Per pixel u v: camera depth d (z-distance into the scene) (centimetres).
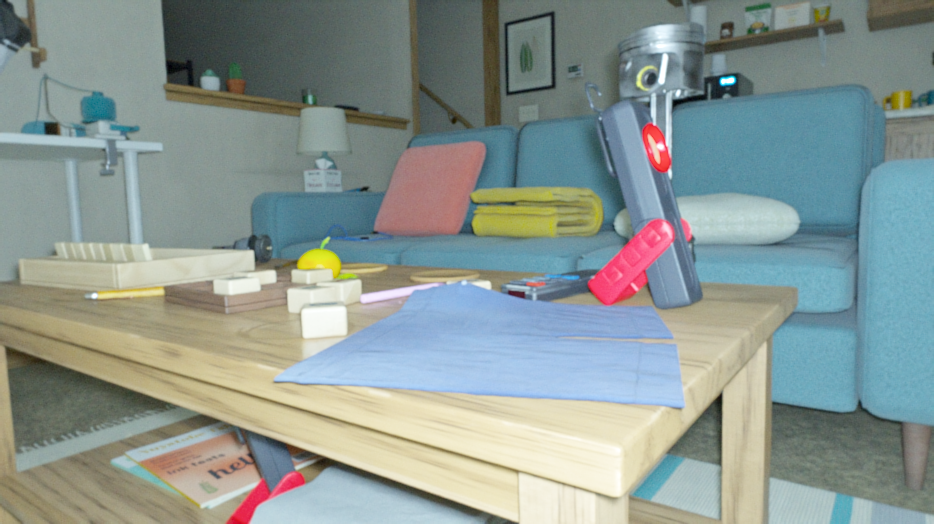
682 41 64.4
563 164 204.7
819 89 163.9
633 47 66.3
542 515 31.5
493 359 39.8
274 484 71.6
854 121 156.9
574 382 34.4
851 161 156.6
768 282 113.1
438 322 52.8
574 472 27.5
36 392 181.7
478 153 217.7
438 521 58.8
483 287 61.1
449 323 52.3
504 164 221.9
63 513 81.2
